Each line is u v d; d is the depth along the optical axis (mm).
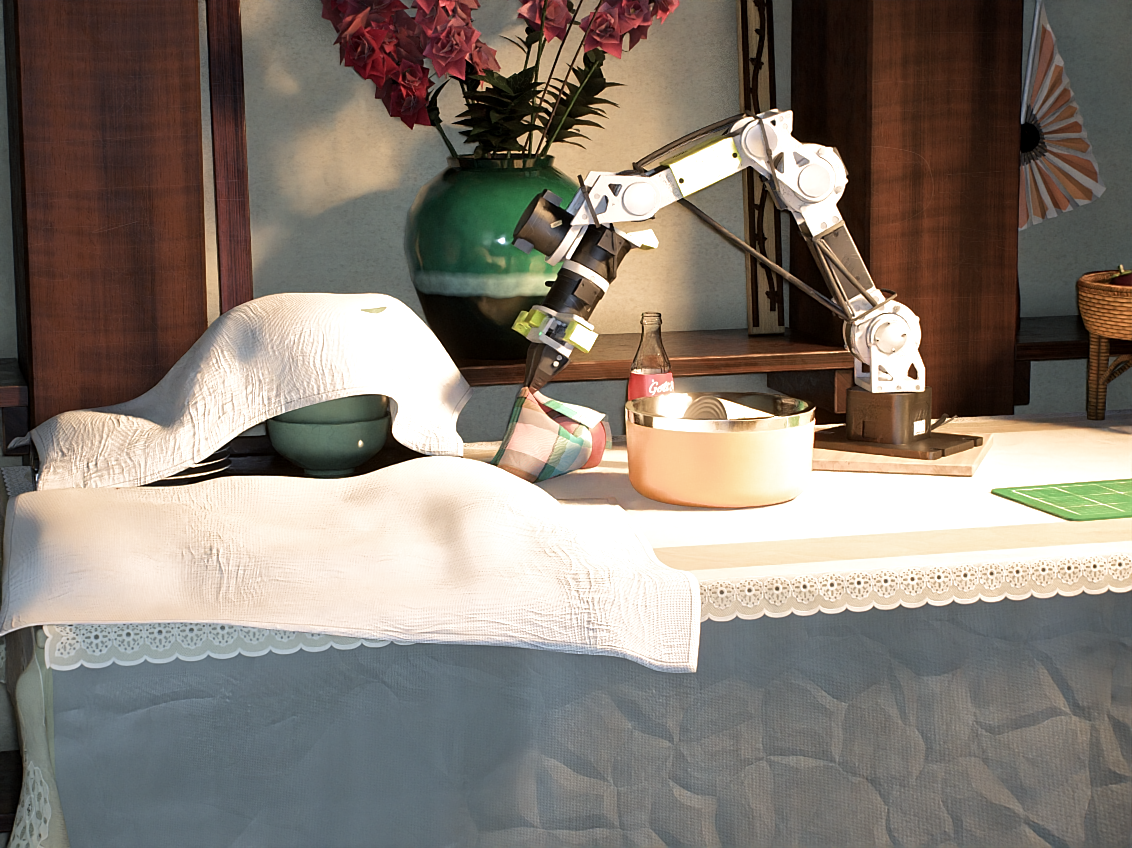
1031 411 3453
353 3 3027
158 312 2821
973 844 2249
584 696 2123
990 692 2231
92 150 2773
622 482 2621
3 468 2730
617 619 2087
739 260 3300
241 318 2564
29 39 2736
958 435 2776
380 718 2077
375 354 2564
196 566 2089
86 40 2753
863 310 2700
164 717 2023
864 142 3038
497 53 3166
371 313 2588
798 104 3253
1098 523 2383
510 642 2058
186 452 2472
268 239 3122
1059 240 3425
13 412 2815
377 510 2252
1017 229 3103
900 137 3038
